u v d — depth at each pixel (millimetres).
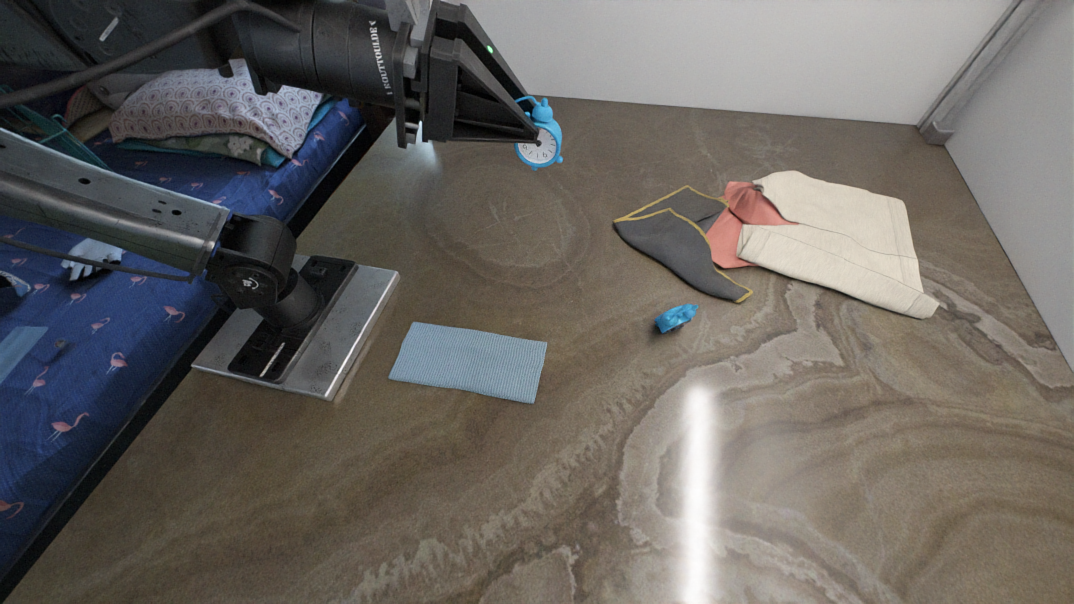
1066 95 506
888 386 450
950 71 656
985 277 530
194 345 1019
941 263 546
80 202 328
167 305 974
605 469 412
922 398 440
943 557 357
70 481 824
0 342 927
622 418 442
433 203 666
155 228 353
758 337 493
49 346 914
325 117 1439
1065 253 477
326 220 654
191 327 1025
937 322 494
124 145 1356
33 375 871
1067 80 508
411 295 556
